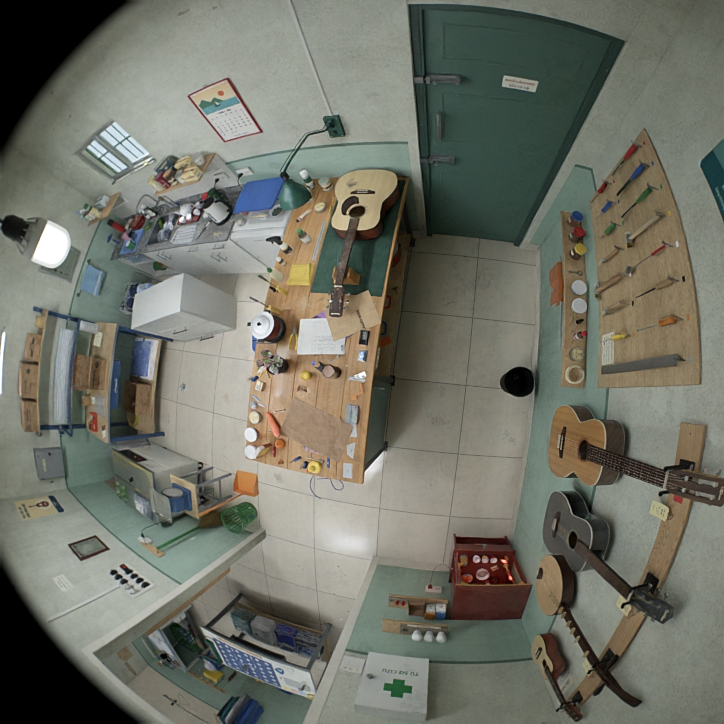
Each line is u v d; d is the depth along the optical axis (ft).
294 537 7.038
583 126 3.346
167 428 7.380
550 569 3.676
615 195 3.520
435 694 2.309
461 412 7.552
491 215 6.828
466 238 8.161
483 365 7.704
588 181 4.493
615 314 3.680
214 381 7.609
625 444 3.142
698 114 1.449
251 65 2.073
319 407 4.773
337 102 3.261
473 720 1.677
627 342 3.339
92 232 4.193
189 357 7.699
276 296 5.021
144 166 3.448
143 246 5.334
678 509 1.889
